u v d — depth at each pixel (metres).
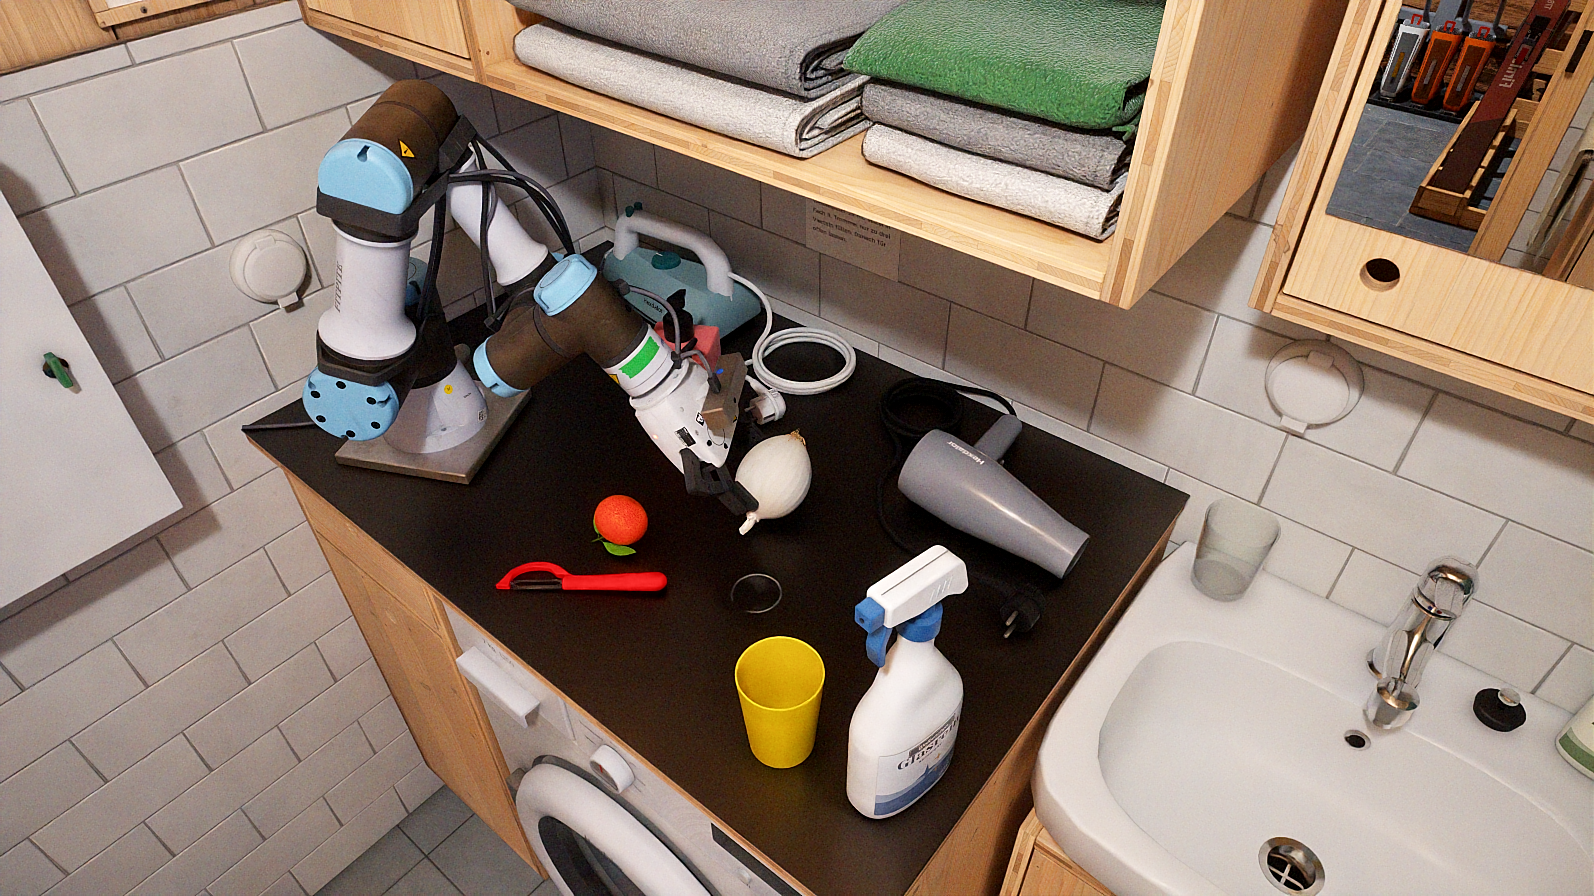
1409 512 0.921
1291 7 0.593
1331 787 0.980
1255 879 0.928
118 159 0.960
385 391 0.934
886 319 1.242
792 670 0.823
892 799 0.759
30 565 0.935
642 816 1.063
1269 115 0.662
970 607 0.954
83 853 1.247
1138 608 1.020
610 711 0.864
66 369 0.886
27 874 1.194
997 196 0.623
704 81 0.728
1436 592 0.825
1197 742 1.034
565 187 1.439
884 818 0.783
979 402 1.209
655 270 1.325
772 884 0.864
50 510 0.929
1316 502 0.980
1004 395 1.180
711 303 1.263
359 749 1.578
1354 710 0.932
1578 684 0.898
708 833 0.906
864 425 1.176
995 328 1.134
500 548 1.022
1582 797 0.844
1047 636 0.925
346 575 1.331
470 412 1.131
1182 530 1.110
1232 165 0.635
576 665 0.904
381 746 1.617
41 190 0.918
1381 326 0.708
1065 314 1.061
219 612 1.267
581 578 0.970
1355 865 0.935
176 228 1.032
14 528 0.909
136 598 1.166
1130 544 1.017
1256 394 0.962
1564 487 0.817
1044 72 0.576
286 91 1.064
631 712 0.863
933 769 0.775
